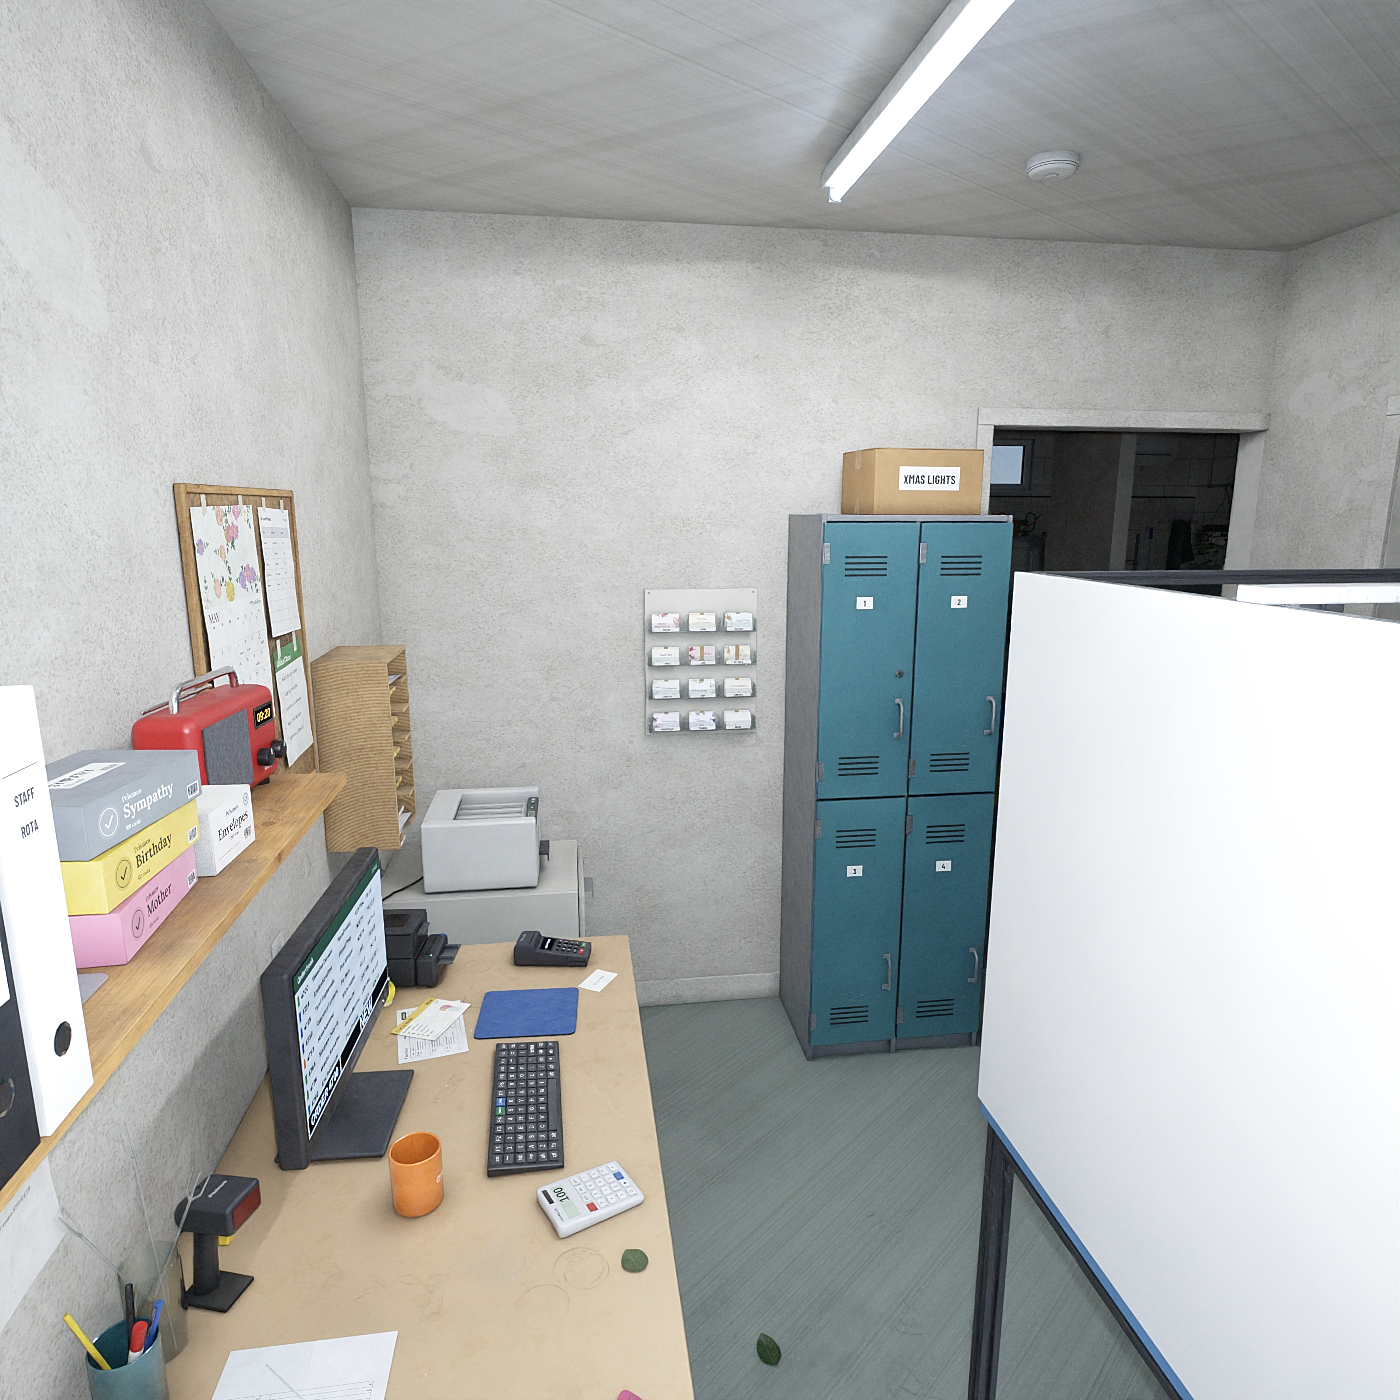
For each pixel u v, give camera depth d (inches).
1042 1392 76.10
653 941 133.44
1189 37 69.10
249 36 69.28
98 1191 46.04
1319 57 72.11
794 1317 83.10
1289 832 33.03
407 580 118.06
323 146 90.32
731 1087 116.13
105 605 48.41
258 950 69.96
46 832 24.67
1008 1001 54.80
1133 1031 42.62
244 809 45.01
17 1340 39.20
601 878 130.27
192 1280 51.52
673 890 132.27
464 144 89.74
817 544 109.36
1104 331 124.85
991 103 80.41
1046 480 307.92
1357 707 30.04
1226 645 35.89
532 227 111.77
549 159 93.55
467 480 116.64
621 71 74.69
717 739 128.60
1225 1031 36.59
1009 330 122.91
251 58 72.67
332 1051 59.53
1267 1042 34.39
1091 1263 47.16
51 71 44.69
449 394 114.25
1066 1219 49.01
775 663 127.58
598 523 120.14
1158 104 80.53
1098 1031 45.47
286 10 65.65
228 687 53.85
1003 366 123.79
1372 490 114.17
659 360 117.10
